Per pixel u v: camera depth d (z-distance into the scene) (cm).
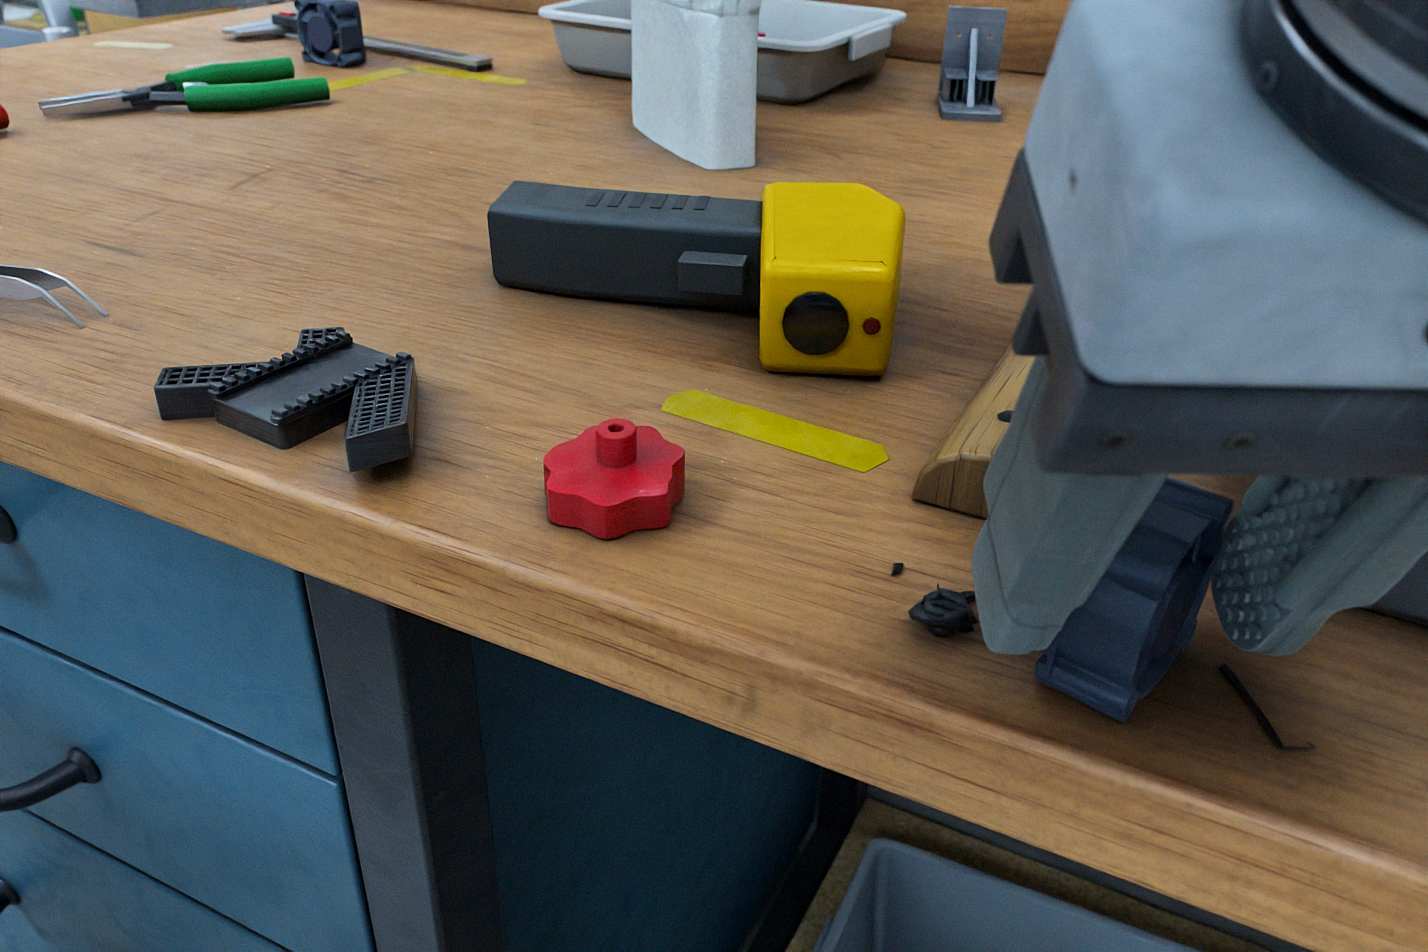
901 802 123.5
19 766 59.2
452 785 44.7
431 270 45.6
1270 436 15.8
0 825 64.2
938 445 32.1
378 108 68.2
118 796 55.4
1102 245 14.0
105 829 57.9
